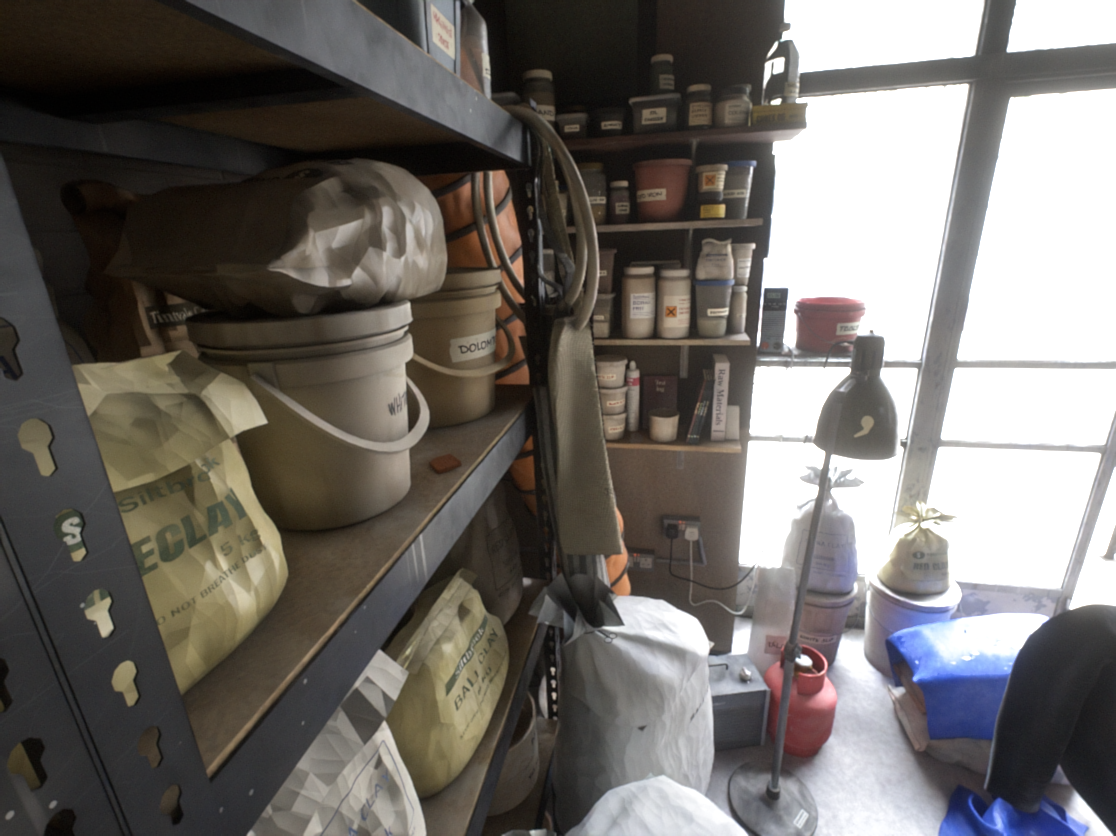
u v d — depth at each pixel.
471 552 0.970
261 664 0.362
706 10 1.630
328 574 0.459
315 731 0.374
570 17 1.708
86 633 0.219
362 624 0.428
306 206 0.439
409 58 0.475
